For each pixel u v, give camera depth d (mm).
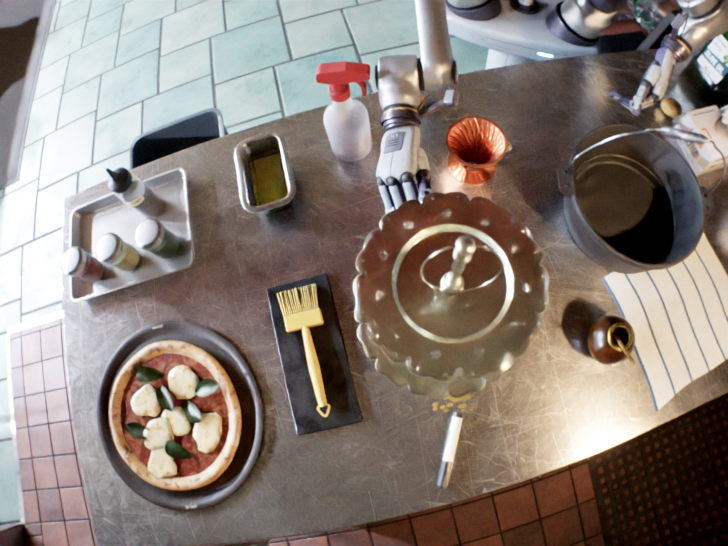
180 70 2266
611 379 738
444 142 912
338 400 777
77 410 830
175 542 732
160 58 2330
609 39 1469
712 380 704
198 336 848
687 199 737
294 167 932
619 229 809
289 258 875
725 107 804
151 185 954
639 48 1238
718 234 785
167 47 2348
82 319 890
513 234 594
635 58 936
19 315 1946
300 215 898
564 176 737
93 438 809
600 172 848
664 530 1354
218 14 2379
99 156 2161
